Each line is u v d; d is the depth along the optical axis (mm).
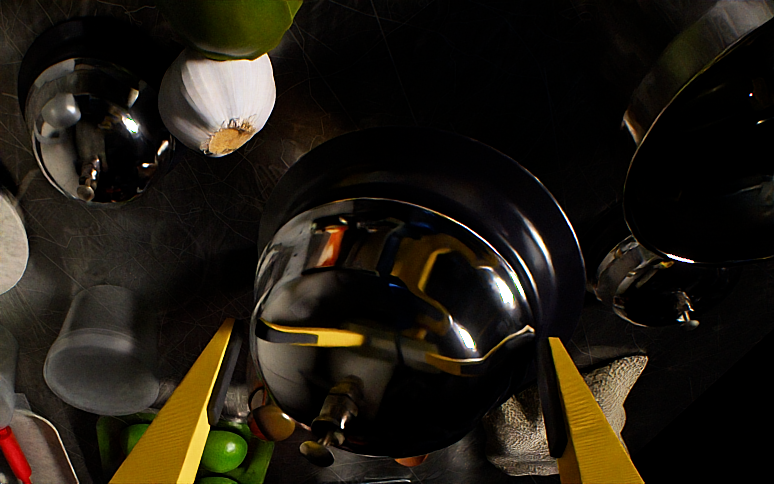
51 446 598
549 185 337
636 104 225
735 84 265
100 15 281
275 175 343
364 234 136
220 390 140
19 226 370
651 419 504
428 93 300
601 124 260
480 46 281
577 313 153
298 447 576
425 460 580
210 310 434
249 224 371
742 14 193
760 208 263
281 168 339
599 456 117
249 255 391
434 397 139
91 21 282
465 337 132
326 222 143
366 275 132
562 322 155
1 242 381
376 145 144
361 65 292
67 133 284
